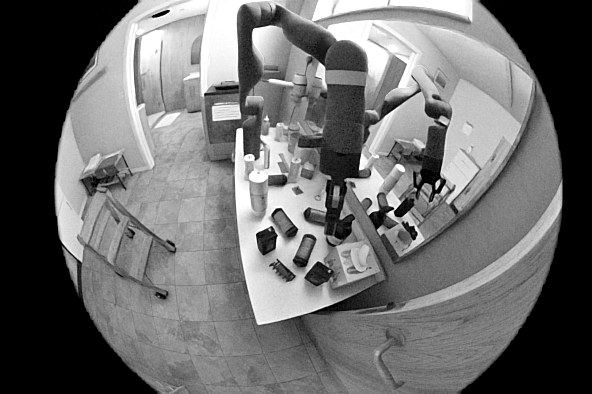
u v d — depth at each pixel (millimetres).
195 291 825
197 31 1523
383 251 488
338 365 435
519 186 95
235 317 798
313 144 252
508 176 122
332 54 186
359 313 300
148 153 1316
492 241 154
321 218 596
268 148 686
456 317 86
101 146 678
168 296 693
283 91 1464
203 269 968
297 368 599
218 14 592
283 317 361
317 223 623
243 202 610
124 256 663
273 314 362
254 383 424
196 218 1242
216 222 1280
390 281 449
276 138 948
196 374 300
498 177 147
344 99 219
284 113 1481
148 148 1315
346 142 241
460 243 236
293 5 745
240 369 494
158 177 1391
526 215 73
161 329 457
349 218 467
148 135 1335
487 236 169
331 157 257
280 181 688
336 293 444
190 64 2081
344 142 241
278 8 203
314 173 826
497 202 151
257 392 357
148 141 1357
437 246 298
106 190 368
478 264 178
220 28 729
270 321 344
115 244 389
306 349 731
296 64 1051
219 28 724
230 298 888
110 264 281
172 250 910
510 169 116
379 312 233
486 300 56
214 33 745
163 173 1452
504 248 119
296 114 1158
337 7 572
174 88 2293
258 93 1417
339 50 177
